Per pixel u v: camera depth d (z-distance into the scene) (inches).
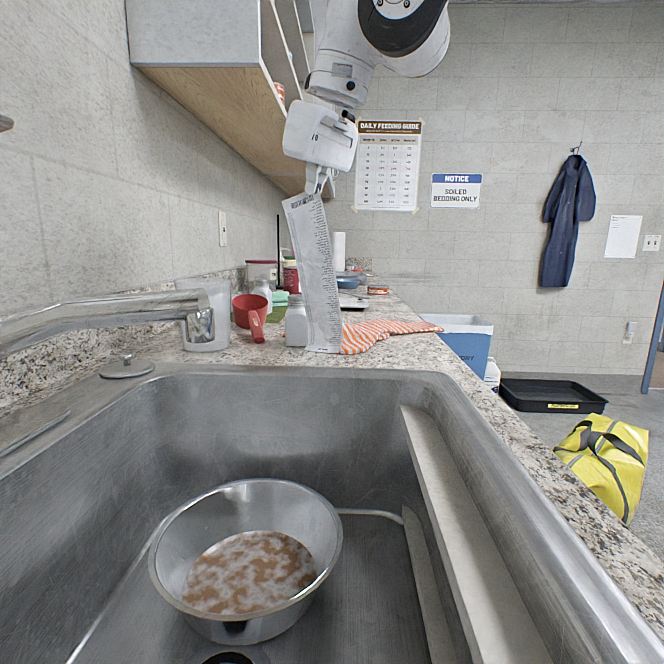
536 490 12.09
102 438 17.72
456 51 101.99
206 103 37.34
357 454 23.49
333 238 107.57
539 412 104.67
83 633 16.13
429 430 19.50
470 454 14.82
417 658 15.58
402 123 106.34
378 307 48.35
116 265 28.24
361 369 23.60
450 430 17.58
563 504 11.72
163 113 34.71
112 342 26.64
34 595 13.75
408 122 106.22
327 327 28.18
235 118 41.68
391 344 30.35
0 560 12.47
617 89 102.35
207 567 19.66
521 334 117.98
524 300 115.69
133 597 18.02
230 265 55.93
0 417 16.75
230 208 55.20
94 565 16.95
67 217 23.18
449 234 112.39
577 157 104.80
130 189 29.79
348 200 111.50
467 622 9.77
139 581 18.87
